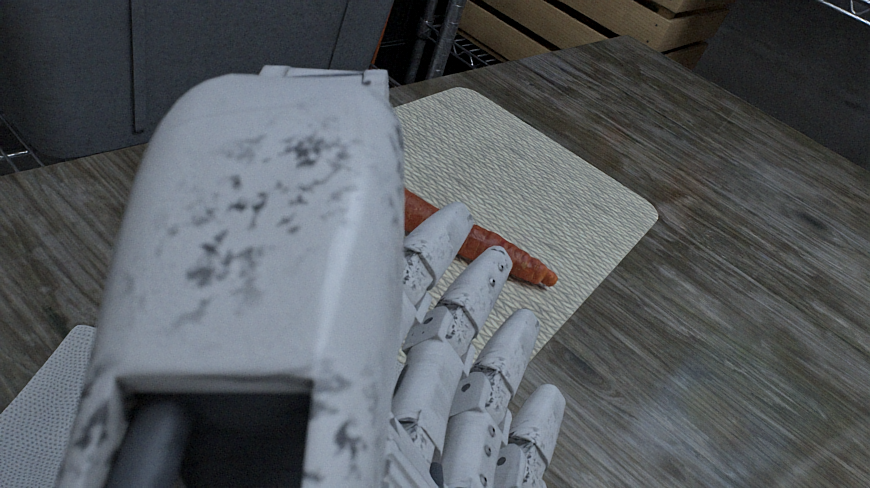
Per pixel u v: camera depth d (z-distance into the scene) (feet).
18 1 1.608
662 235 1.508
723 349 1.238
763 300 1.426
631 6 3.425
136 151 1.139
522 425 0.532
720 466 1.000
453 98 1.702
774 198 1.893
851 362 1.345
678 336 1.224
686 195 1.718
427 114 1.583
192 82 2.170
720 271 1.464
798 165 2.181
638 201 1.581
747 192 1.864
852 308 1.526
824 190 2.075
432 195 1.312
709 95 2.476
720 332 1.278
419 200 1.161
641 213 1.538
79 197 1.009
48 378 0.761
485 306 0.538
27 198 0.974
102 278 0.903
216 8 2.029
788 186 2.003
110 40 1.836
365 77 0.219
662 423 1.032
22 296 0.841
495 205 1.359
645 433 1.003
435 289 1.093
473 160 1.478
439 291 1.092
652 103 2.198
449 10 2.779
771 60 4.449
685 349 1.200
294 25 2.336
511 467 0.491
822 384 1.252
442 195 1.324
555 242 1.322
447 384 0.443
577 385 1.037
